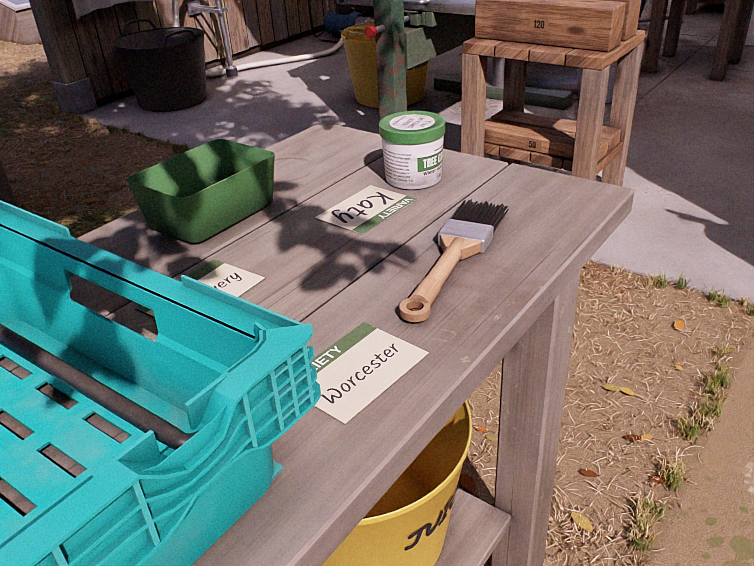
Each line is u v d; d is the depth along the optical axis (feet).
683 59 12.307
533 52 6.601
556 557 3.973
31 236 1.828
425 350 1.888
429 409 1.690
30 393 1.783
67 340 1.935
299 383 1.355
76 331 1.869
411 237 2.458
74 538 0.989
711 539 3.994
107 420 1.687
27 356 1.379
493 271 2.215
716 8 15.597
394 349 1.893
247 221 2.611
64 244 1.779
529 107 10.566
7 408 1.738
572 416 4.929
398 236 2.450
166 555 1.267
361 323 2.012
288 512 1.449
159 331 1.611
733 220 7.204
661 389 5.117
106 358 1.830
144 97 11.261
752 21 12.608
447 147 9.360
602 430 4.798
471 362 1.834
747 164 8.369
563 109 10.359
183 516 1.153
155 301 1.559
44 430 1.663
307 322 2.030
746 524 4.071
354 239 2.449
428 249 2.357
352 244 2.419
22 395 1.778
